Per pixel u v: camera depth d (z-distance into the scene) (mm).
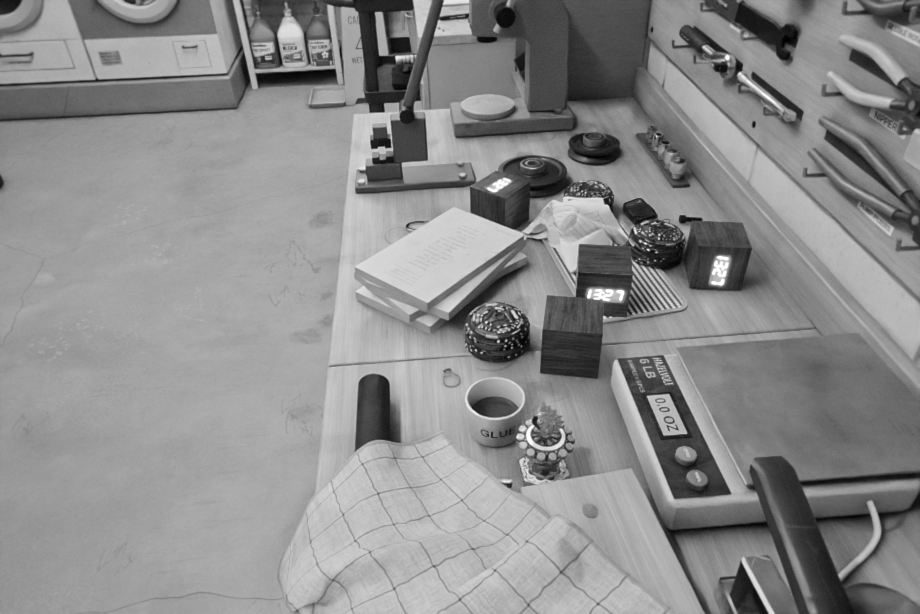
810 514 449
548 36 1244
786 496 456
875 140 725
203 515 1733
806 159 852
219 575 1600
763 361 703
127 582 1595
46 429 1987
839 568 586
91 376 2160
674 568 543
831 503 600
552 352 763
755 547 603
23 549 1675
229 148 3503
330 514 624
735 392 669
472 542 570
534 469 673
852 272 805
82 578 1608
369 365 806
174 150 3502
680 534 615
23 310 2449
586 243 936
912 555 594
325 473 681
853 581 576
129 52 3733
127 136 3659
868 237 747
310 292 2483
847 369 691
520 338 794
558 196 1119
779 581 493
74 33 3657
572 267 933
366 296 896
